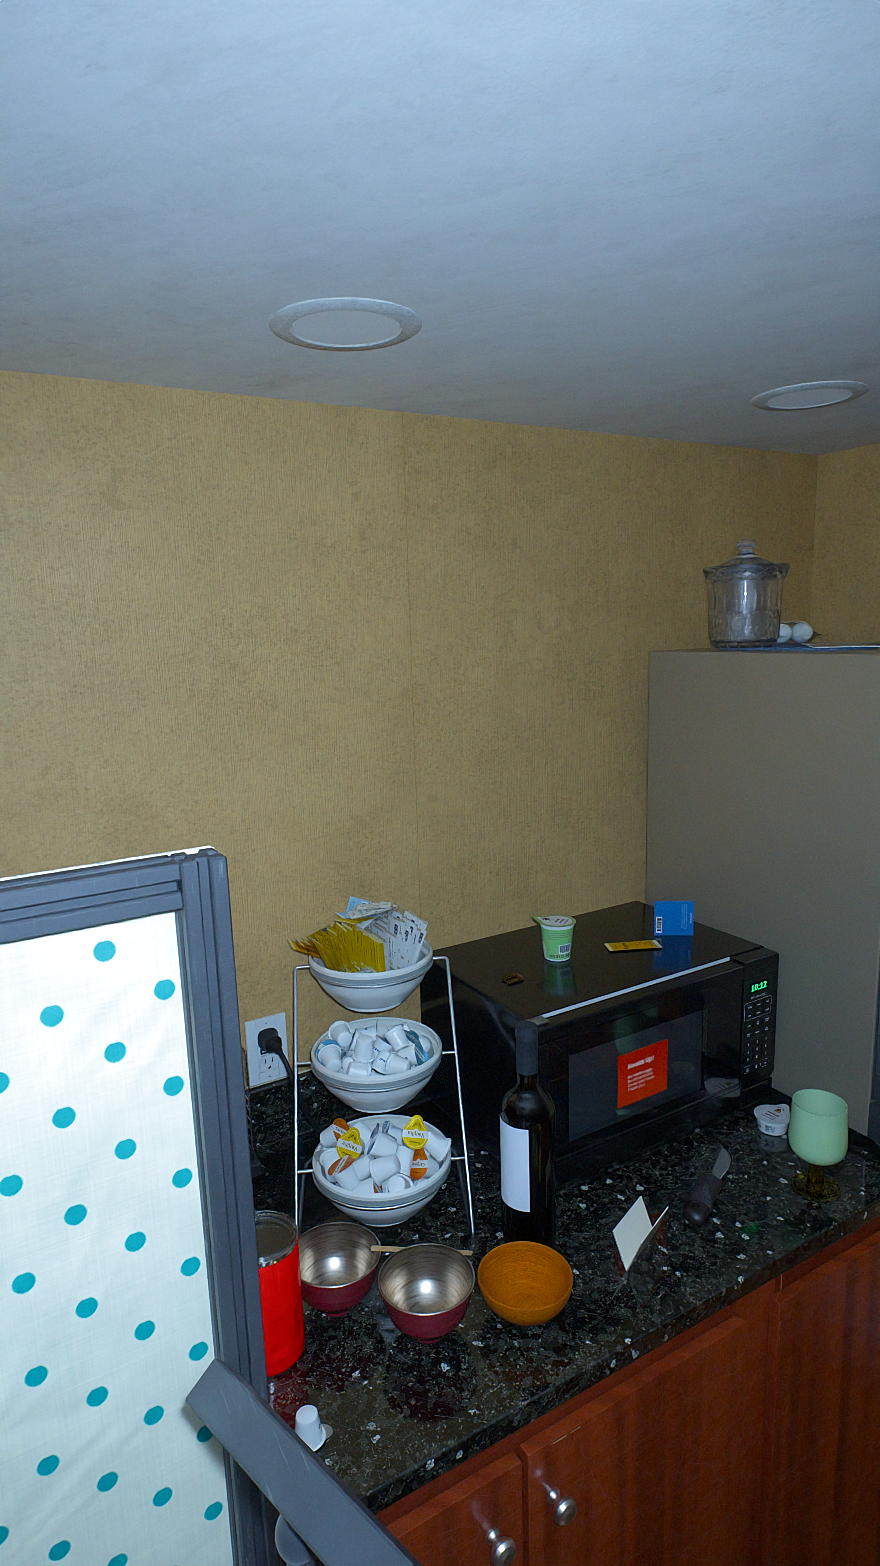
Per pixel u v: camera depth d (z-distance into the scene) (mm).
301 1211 1316
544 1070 1282
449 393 1349
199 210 736
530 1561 1041
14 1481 584
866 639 1937
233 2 493
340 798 1500
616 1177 1381
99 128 612
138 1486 632
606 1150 1372
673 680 1675
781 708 1473
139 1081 590
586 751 1763
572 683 1720
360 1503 441
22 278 864
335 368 1199
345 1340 1082
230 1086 592
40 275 859
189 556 1314
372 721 1510
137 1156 596
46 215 736
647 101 600
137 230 769
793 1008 1526
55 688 1247
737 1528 1257
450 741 1596
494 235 801
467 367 1214
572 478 1649
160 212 737
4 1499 583
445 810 1612
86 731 1276
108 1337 604
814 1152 1291
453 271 880
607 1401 1080
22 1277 568
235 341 1074
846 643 1627
